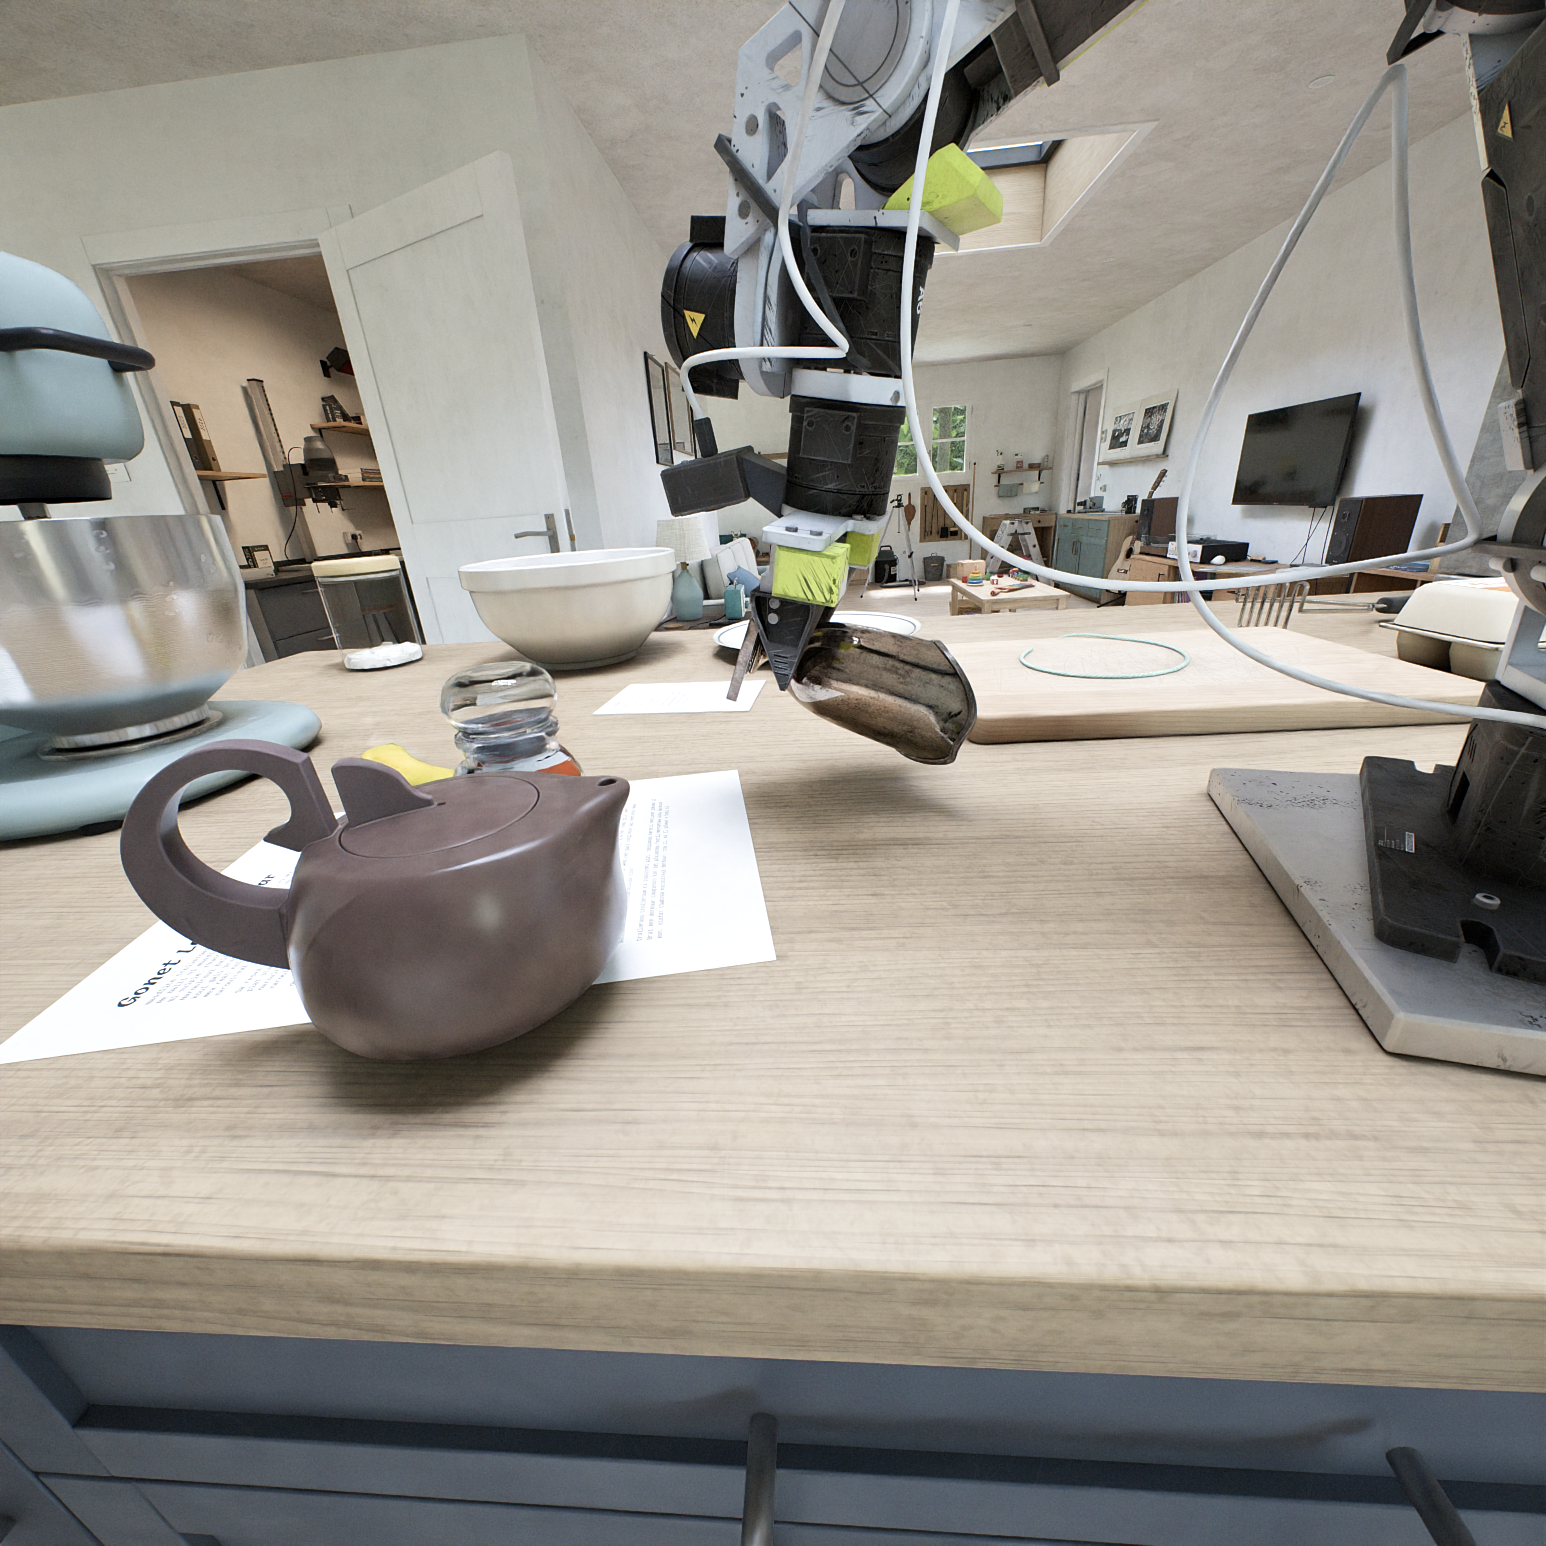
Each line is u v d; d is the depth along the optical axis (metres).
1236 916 0.270
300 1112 0.210
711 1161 0.185
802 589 0.285
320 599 3.510
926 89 0.239
